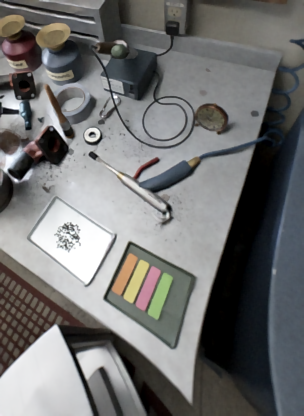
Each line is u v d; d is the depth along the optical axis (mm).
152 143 716
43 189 712
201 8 777
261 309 506
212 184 627
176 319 498
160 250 576
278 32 716
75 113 768
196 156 649
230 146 667
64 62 829
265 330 473
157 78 833
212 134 695
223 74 788
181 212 609
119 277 554
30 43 915
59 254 612
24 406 575
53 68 840
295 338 451
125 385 1022
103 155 728
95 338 882
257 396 506
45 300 1348
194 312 507
